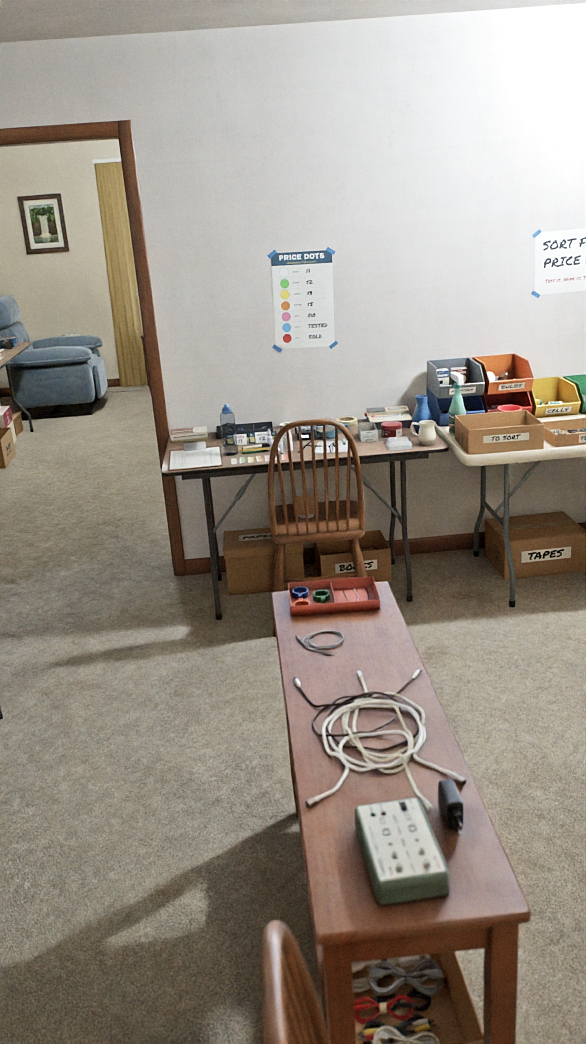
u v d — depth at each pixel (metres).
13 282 8.764
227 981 2.118
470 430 3.491
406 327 4.077
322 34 3.628
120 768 2.945
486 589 4.035
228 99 3.687
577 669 3.330
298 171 3.806
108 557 4.731
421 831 1.431
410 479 4.343
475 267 4.004
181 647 3.717
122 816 2.715
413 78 3.710
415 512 4.407
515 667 3.375
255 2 3.162
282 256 3.924
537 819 2.571
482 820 1.513
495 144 3.826
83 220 8.608
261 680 3.414
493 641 3.575
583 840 2.477
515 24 3.667
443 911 1.331
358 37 3.641
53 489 5.951
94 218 8.609
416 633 3.684
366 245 3.935
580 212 3.952
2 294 8.796
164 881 2.443
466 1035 1.696
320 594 2.385
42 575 4.562
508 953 1.374
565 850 2.446
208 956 2.191
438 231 3.936
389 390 4.176
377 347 4.100
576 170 3.888
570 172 3.889
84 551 4.834
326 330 4.053
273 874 2.439
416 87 3.723
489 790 2.710
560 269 4.033
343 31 3.630
